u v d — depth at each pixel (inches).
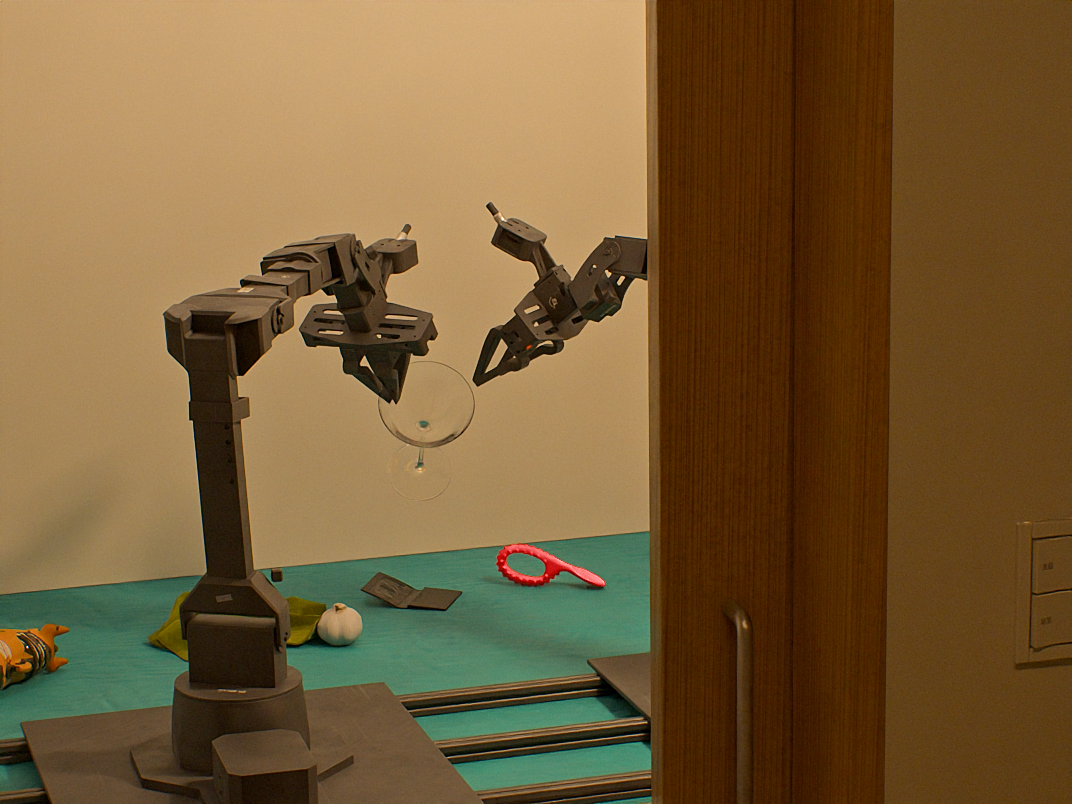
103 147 127.99
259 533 134.07
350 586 131.29
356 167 131.78
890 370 85.64
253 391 132.52
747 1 87.34
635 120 135.48
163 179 129.13
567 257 135.88
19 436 129.59
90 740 107.16
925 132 84.33
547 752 108.01
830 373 86.86
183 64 128.31
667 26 86.76
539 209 134.94
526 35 132.95
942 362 86.09
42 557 131.10
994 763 89.58
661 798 92.39
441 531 136.85
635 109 135.36
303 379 133.14
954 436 86.74
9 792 102.32
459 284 134.51
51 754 105.65
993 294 86.10
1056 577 88.41
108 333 129.85
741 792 91.07
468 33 132.07
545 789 101.73
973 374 86.48
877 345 85.08
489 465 136.89
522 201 134.60
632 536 139.32
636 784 102.76
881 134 83.68
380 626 124.85
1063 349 87.19
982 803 89.76
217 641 103.10
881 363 85.25
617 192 135.97
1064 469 88.08
